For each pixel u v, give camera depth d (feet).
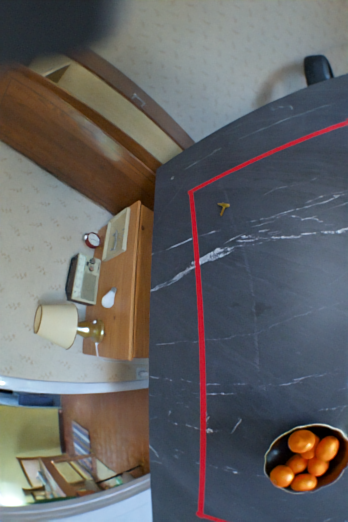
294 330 1.183
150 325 2.143
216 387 1.401
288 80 3.813
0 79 1.538
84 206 4.205
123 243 3.128
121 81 3.659
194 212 2.284
